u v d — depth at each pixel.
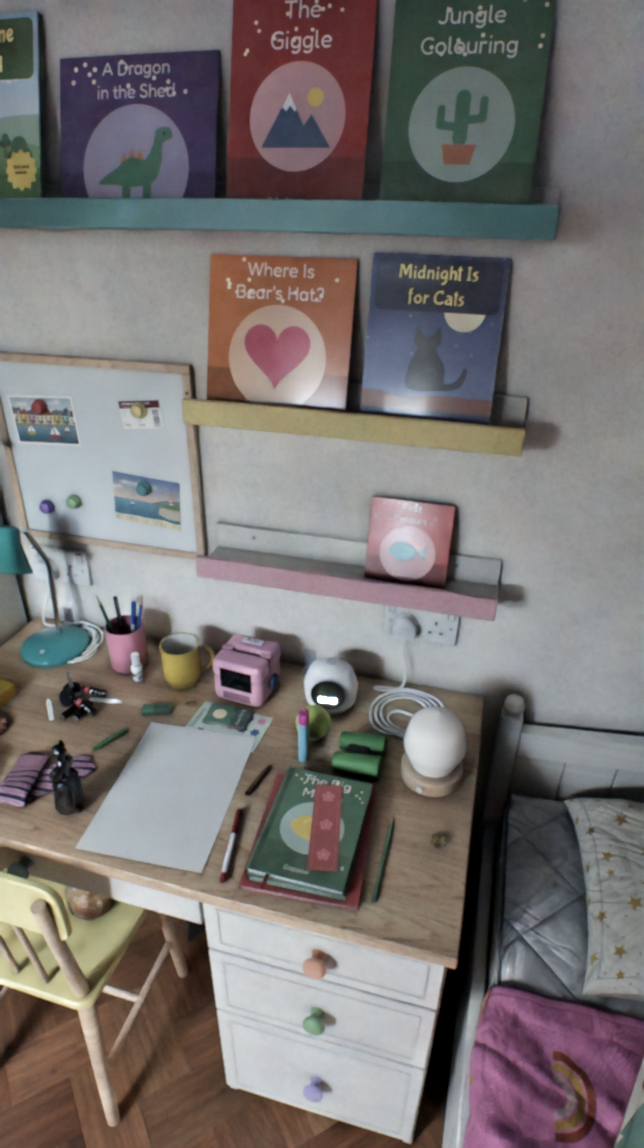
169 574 1.449
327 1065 1.159
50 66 1.030
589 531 1.160
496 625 1.297
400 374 1.073
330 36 0.906
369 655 1.411
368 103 0.917
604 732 1.348
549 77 0.878
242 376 1.140
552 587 1.229
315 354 1.100
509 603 1.267
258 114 0.957
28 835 1.061
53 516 1.443
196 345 1.188
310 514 1.289
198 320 1.165
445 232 0.897
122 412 1.277
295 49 0.921
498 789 1.414
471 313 1.023
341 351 1.088
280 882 0.974
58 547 1.494
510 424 1.098
